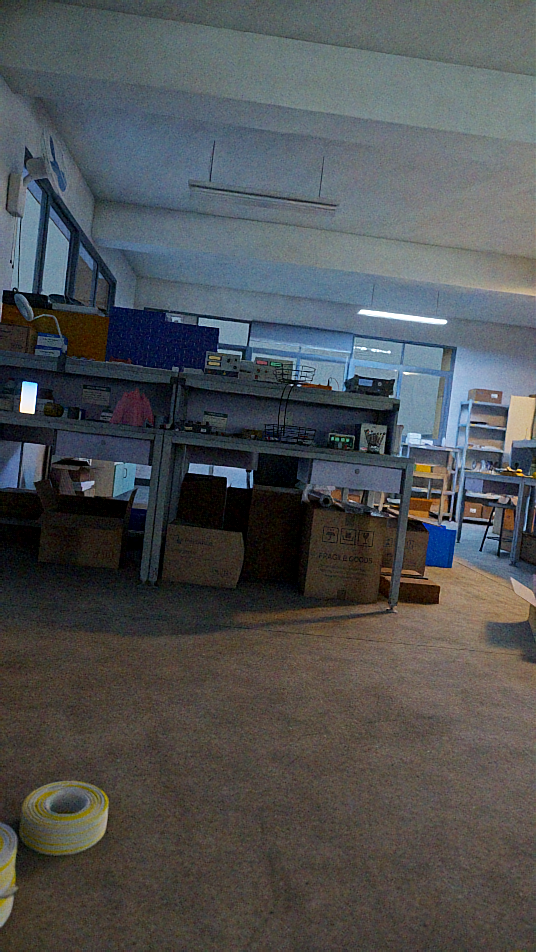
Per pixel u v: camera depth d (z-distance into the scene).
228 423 3.849
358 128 3.800
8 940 0.892
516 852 1.244
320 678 2.097
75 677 1.867
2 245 3.962
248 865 1.113
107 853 1.101
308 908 1.024
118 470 6.527
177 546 3.280
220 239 6.587
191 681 1.940
